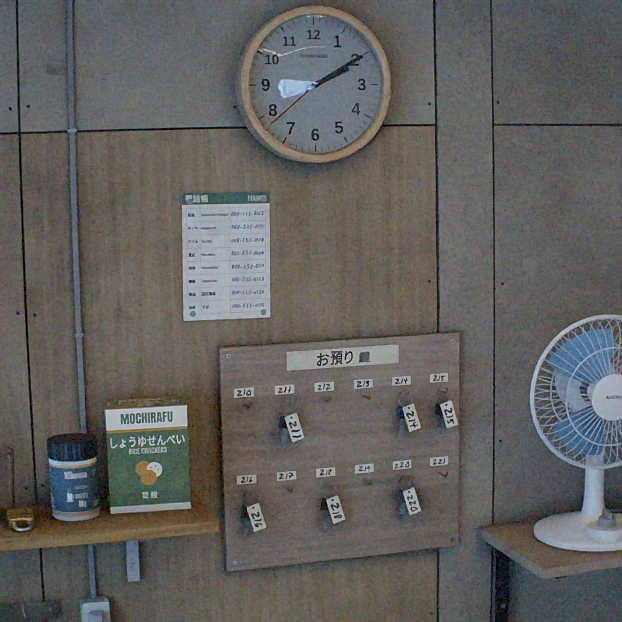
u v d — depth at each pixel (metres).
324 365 2.205
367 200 2.214
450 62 2.227
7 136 2.025
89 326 2.099
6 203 2.036
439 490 2.295
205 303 2.148
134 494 2.029
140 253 2.110
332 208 2.197
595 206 2.343
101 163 2.075
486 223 2.280
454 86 2.234
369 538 2.266
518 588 2.386
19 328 2.064
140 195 2.099
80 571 2.138
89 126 2.062
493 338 2.309
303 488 2.220
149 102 2.086
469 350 2.297
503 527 2.321
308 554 2.236
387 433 2.254
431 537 2.301
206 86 2.110
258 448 2.188
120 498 2.025
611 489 2.421
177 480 2.042
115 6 2.051
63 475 1.975
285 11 2.134
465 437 2.314
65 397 2.100
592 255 2.352
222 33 2.108
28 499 2.098
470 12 2.228
